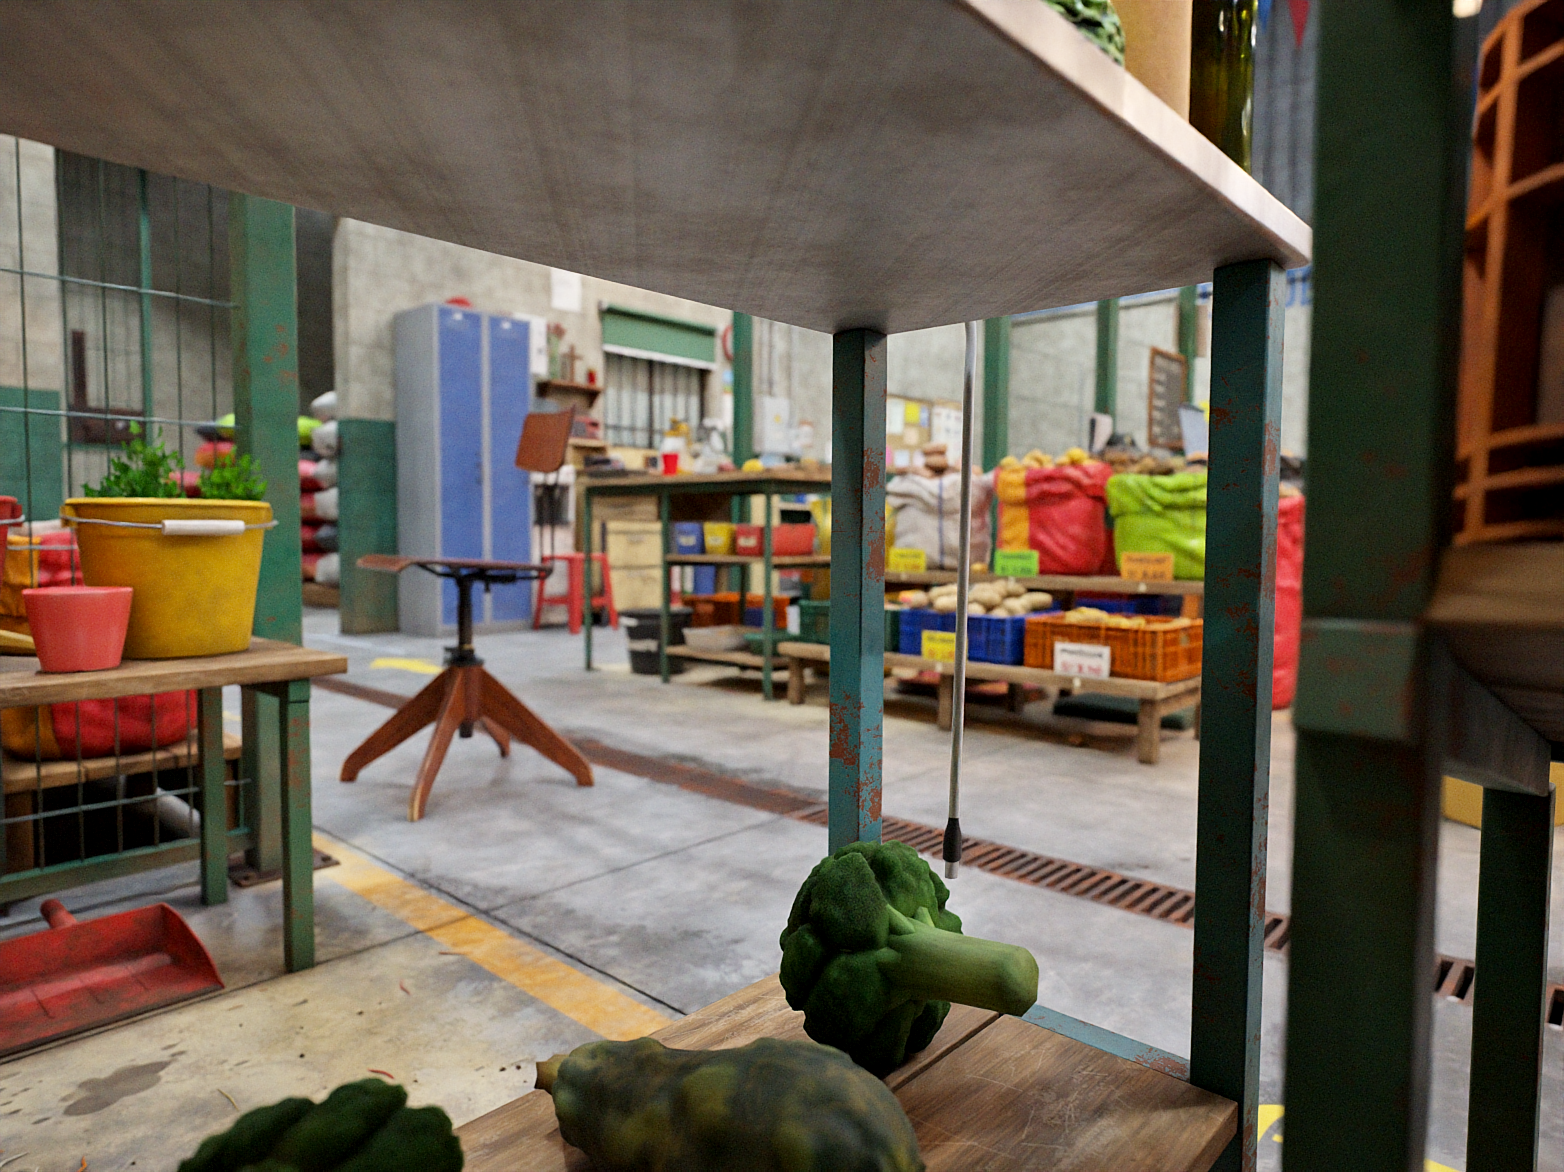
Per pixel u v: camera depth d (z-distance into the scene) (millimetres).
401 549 5490
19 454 4244
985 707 3296
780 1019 624
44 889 1449
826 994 532
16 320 4218
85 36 292
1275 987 1270
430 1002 1215
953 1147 495
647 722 3001
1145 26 420
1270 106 8614
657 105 336
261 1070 1060
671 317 6870
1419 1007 243
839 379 711
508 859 1745
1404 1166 242
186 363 11056
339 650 4733
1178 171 396
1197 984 551
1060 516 3179
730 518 4055
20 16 280
